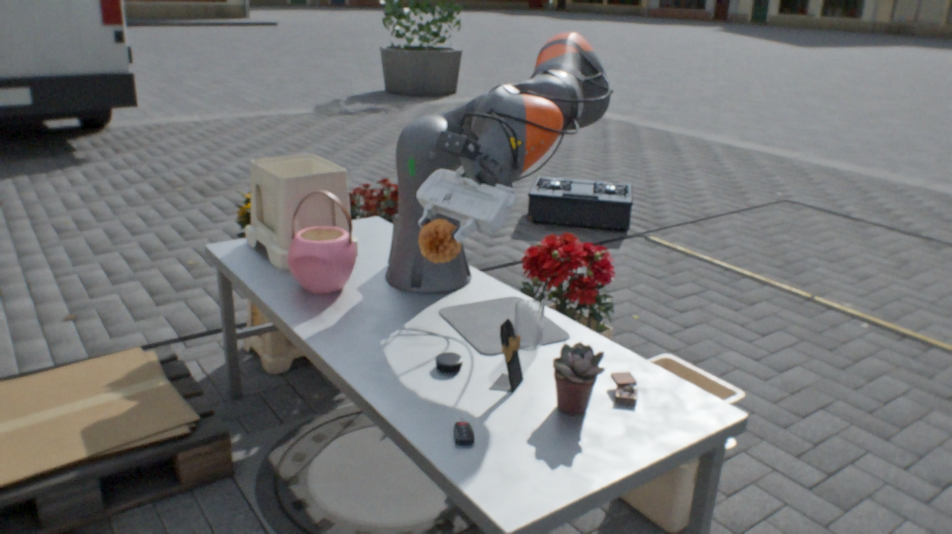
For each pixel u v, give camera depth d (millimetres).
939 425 2354
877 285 3518
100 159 5420
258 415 2285
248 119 7188
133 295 3111
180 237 3834
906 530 1875
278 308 1801
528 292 2213
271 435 2186
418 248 1910
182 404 2021
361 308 1818
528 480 1200
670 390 1490
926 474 2103
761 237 4173
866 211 4775
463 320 1763
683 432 1347
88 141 6023
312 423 2253
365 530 1817
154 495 1878
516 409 1403
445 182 1401
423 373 1522
